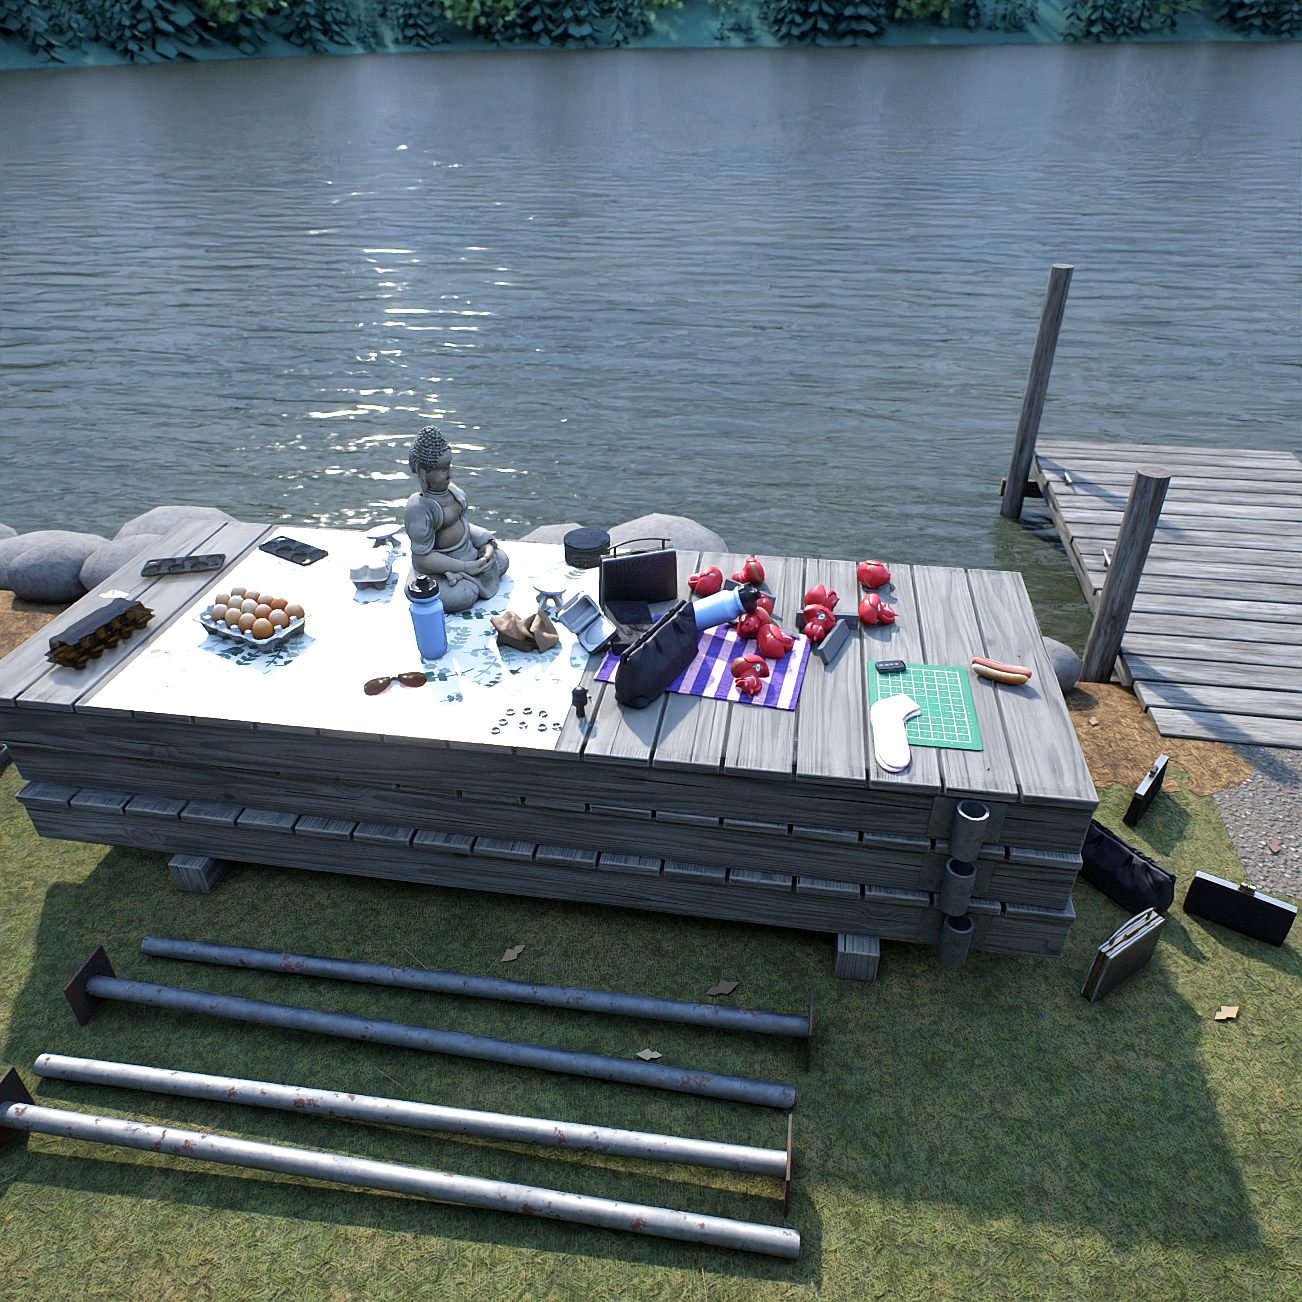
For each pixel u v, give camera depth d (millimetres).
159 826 2295
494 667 2205
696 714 2050
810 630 2247
